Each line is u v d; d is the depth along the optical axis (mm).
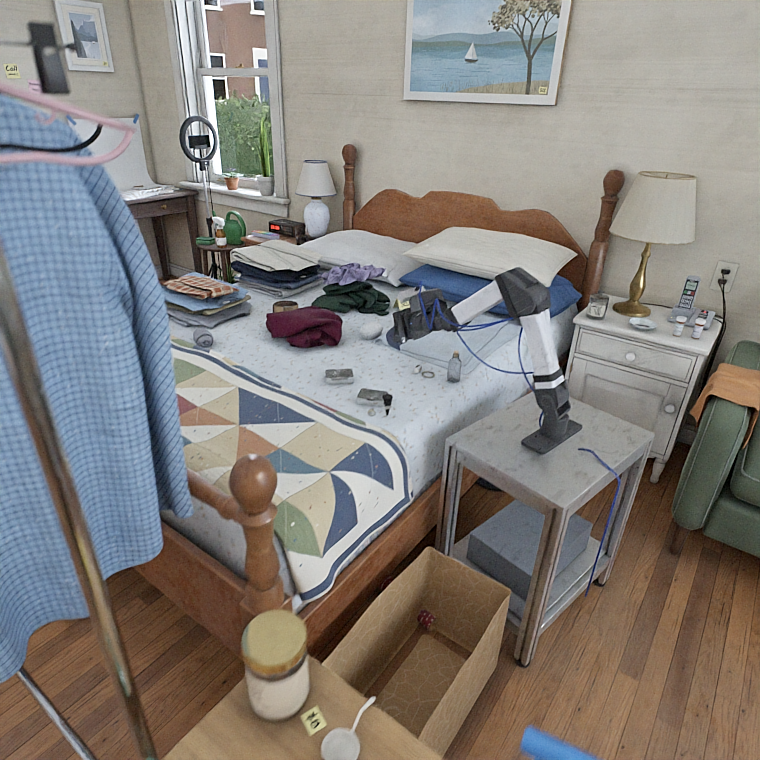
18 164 617
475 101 2430
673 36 1948
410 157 2754
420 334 1678
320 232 3079
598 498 2116
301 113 3062
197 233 3918
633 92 2083
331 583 1146
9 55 3150
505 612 1355
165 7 3356
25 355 459
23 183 628
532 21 2176
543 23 2156
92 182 699
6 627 750
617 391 2148
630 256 2304
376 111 2774
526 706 1387
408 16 2469
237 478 885
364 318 2122
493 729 1334
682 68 1967
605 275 2394
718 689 1441
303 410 1463
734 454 1602
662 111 2050
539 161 2384
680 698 1416
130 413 803
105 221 728
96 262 704
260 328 2014
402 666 1474
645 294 2324
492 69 2336
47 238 667
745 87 1882
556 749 462
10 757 1251
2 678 750
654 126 2083
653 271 2272
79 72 3468
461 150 2579
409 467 1438
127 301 776
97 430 800
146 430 839
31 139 617
